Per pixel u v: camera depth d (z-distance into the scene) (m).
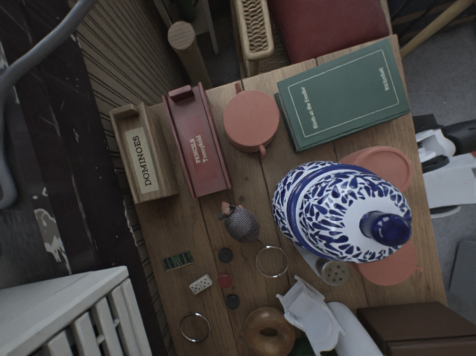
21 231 0.145
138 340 0.128
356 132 0.270
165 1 0.831
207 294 0.327
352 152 0.286
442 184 0.385
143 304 0.274
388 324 0.264
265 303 0.318
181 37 0.537
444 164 0.390
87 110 0.256
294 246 0.306
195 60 0.608
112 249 0.242
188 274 0.327
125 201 0.312
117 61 0.392
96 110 0.274
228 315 0.329
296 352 0.296
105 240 0.234
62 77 0.229
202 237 0.319
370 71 0.247
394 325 0.261
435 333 0.240
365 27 0.480
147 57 0.568
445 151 0.626
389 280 0.242
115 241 0.250
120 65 0.400
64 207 0.160
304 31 0.488
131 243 0.280
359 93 0.251
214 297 0.326
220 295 0.325
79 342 0.092
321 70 0.253
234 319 0.326
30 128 0.148
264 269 0.314
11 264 0.148
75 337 0.092
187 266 0.326
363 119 0.253
